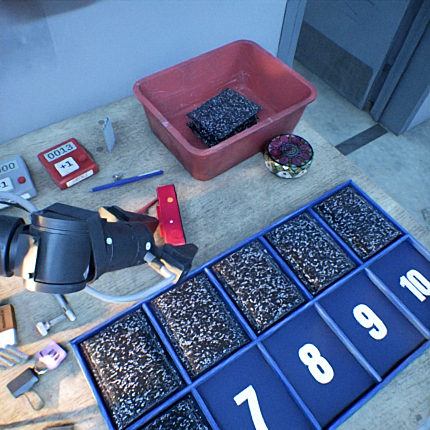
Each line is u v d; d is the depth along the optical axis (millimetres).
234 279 549
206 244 609
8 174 641
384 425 472
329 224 622
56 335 519
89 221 349
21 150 707
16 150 707
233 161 678
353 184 669
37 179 670
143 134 743
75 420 462
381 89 1940
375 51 1845
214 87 791
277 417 468
